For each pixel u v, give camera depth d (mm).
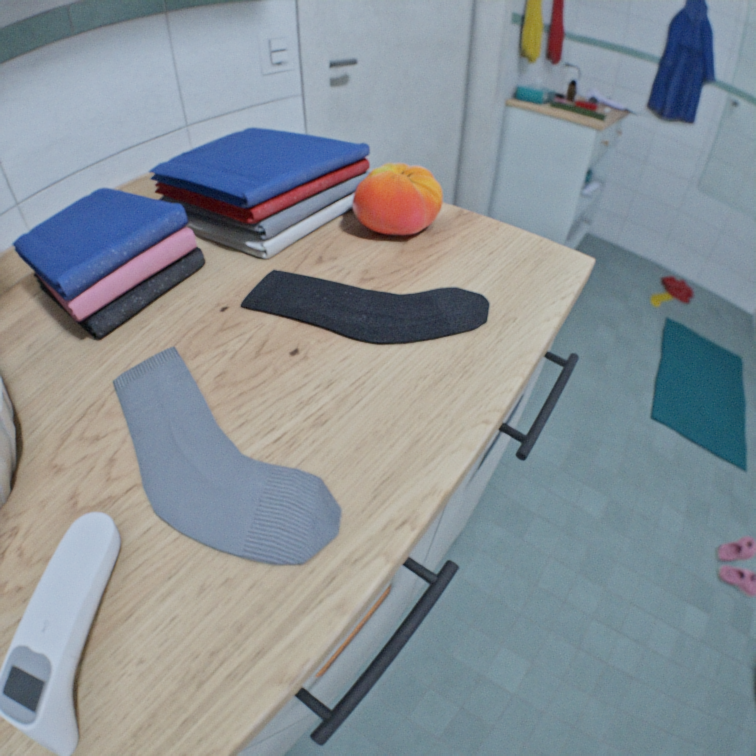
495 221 474
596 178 2037
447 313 336
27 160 356
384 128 1077
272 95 621
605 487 1189
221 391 287
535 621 927
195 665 165
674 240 2009
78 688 144
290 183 378
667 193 1867
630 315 1799
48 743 100
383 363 306
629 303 1866
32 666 119
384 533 218
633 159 1879
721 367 1556
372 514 226
